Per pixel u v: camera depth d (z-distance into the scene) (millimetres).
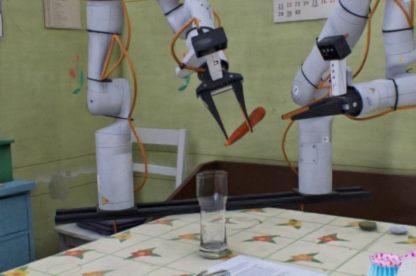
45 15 2546
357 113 1350
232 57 2547
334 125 2301
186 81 2710
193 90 2693
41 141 2566
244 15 2488
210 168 2555
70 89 2687
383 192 2160
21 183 2071
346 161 2288
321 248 1193
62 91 2649
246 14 2481
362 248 1185
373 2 2156
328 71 2290
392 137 2170
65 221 1447
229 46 2550
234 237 1289
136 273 1076
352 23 1374
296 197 1581
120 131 1452
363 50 2198
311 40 2318
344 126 2276
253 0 2454
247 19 2481
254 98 2504
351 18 1366
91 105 1442
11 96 2430
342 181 2251
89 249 1231
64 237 2562
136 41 2867
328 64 1469
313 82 1515
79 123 2741
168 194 2854
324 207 2308
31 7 2492
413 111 2114
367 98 1296
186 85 2713
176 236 1310
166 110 2802
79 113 2738
